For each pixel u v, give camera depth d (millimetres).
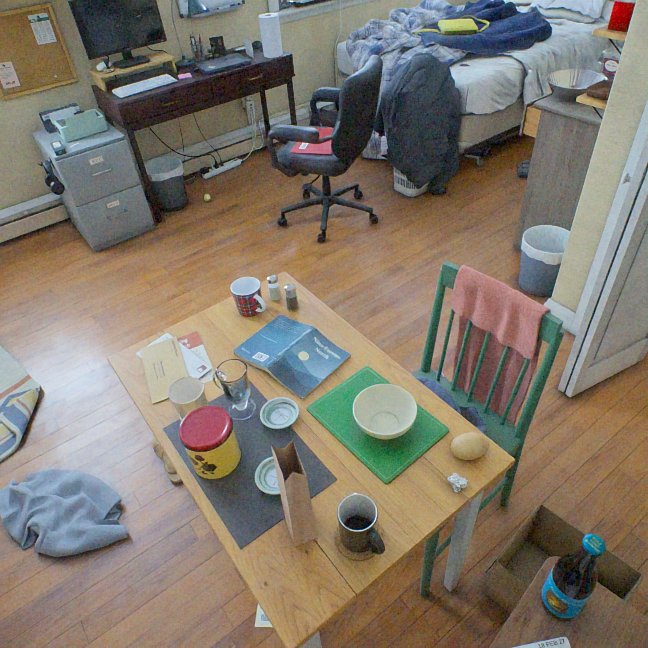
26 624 1695
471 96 3294
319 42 4116
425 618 1631
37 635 1668
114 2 2982
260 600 1000
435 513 1105
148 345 1540
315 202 3318
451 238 3145
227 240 3290
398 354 2470
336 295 2821
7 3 2856
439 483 1156
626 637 984
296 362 1425
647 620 1002
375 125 3299
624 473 1947
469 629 1600
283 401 1331
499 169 3740
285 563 1049
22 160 3287
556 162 2571
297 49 4033
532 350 1402
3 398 2418
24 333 2759
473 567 1734
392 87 3130
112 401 2371
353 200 3553
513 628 1007
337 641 1600
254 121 3970
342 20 4139
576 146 2450
